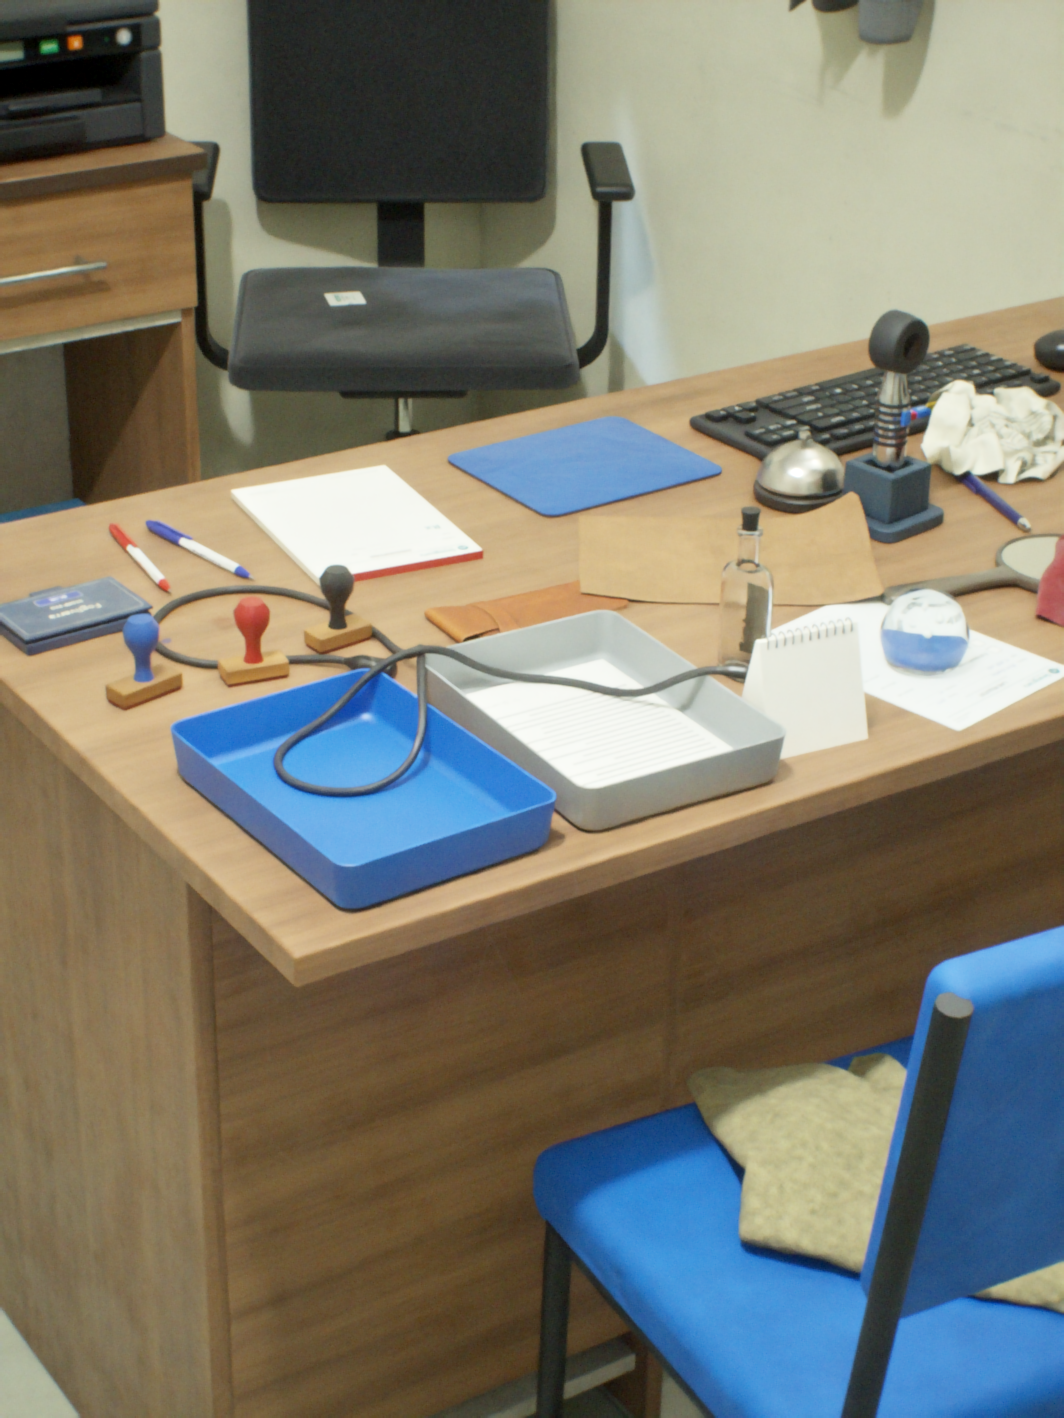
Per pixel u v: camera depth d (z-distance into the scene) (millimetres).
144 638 2010
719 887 2204
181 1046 1988
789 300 3622
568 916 2123
